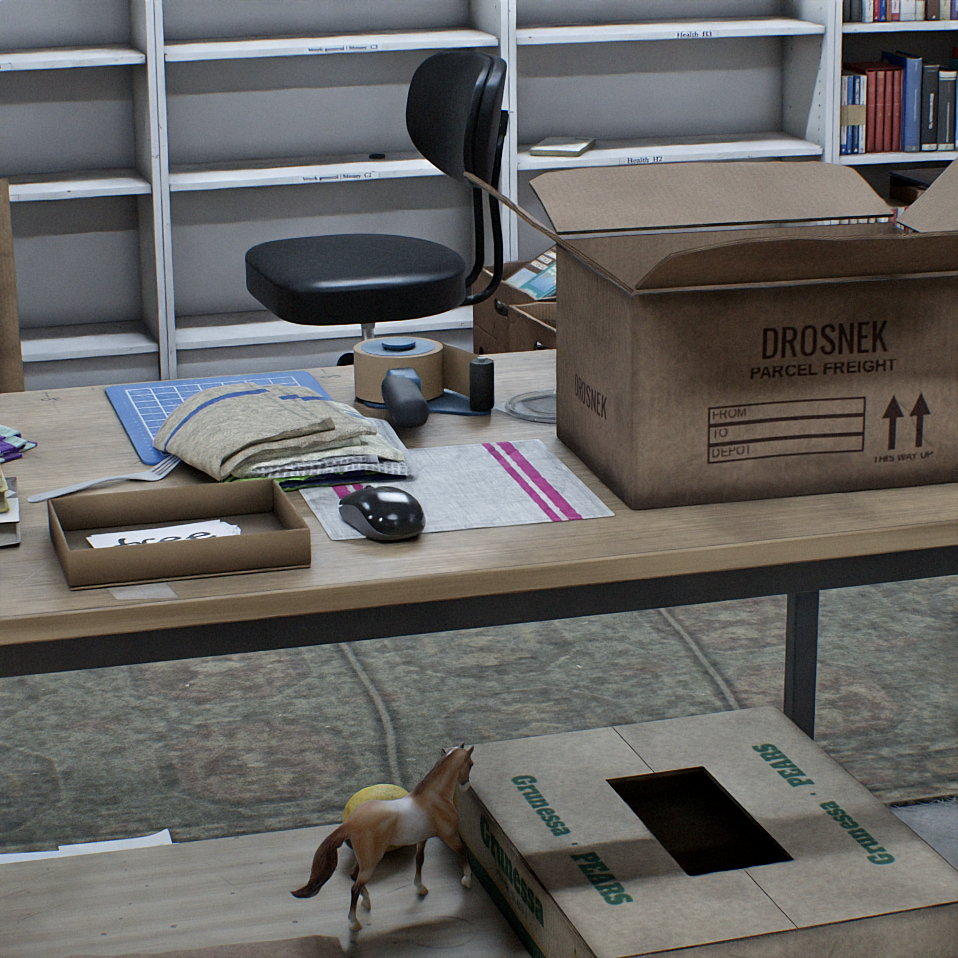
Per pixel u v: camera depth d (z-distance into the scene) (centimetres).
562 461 229.7
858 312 214.6
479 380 244.1
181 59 528.9
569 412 232.1
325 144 570.0
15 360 470.6
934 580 416.4
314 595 196.7
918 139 584.8
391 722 359.1
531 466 227.7
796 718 286.9
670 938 227.5
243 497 213.0
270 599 195.7
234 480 219.7
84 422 244.6
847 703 363.8
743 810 255.7
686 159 567.7
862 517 212.4
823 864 242.1
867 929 231.2
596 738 273.9
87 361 543.1
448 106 462.1
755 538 207.1
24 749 349.8
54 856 315.6
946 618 398.3
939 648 385.2
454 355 251.1
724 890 237.0
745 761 267.1
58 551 202.2
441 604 203.6
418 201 580.1
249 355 553.1
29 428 242.7
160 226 537.0
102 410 248.9
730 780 262.3
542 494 219.1
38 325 563.1
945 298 216.0
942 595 409.0
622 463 216.5
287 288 439.2
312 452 221.4
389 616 202.6
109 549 195.6
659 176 242.5
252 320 566.4
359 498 208.9
